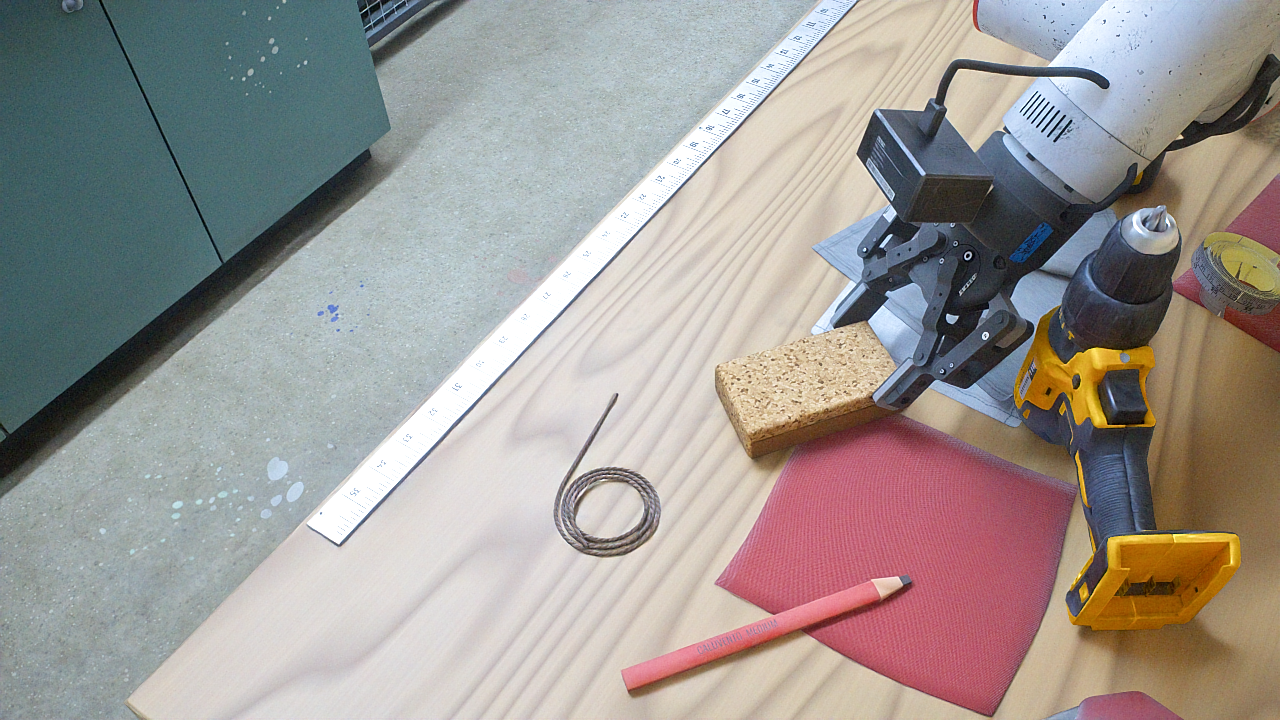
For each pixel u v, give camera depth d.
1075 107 0.604
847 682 0.617
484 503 0.707
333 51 2.063
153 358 2.035
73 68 1.645
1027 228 0.634
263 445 1.890
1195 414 0.723
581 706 0.616
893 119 0.623
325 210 2.281
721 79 2.504
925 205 0.601
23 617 1.697
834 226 0.857
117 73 1.709
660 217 0.875
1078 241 0.830
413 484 0.720
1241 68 0.588
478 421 0.751
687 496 0.702
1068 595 0.621
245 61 1.903
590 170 2.320
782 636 0.637
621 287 0.826
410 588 0.670
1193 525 0.670
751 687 0.618
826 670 0.622
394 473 0.722
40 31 1.581
